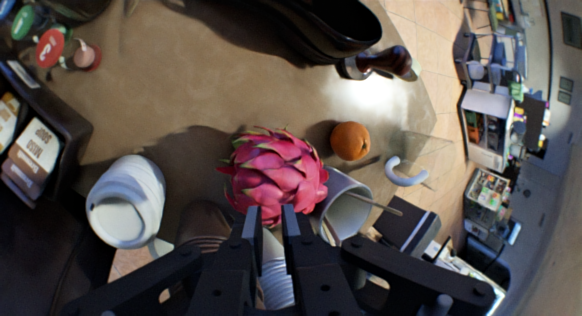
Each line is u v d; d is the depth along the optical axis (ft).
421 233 4.223
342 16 0.681
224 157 0.805
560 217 5.943
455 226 12.908
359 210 0.866
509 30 4.467
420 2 4.390
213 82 0.695
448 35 5.411
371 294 0.214
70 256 0.387
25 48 0.251
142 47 0.541
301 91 0.849
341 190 0.703
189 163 0.752
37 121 0.337
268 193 0.538
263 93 0.787
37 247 0.280
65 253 0.380
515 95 4.061
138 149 0.649
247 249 0.232
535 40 5.522
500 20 7.317
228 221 0.904
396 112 1.137
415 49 4.824
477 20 6.434
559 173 9.321
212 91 0.705
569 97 4.637
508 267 12.612
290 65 0.791
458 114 7.123
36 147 0.325
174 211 0.781
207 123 0.735
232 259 0.211
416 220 4.550
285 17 0.572
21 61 0.252
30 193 0.285
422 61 5.096
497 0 5.824
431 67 5.373
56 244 0.367
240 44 0.686
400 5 4.136
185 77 0.647
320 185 0.673
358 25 0.661
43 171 0.341
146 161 0.652
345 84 0.926
